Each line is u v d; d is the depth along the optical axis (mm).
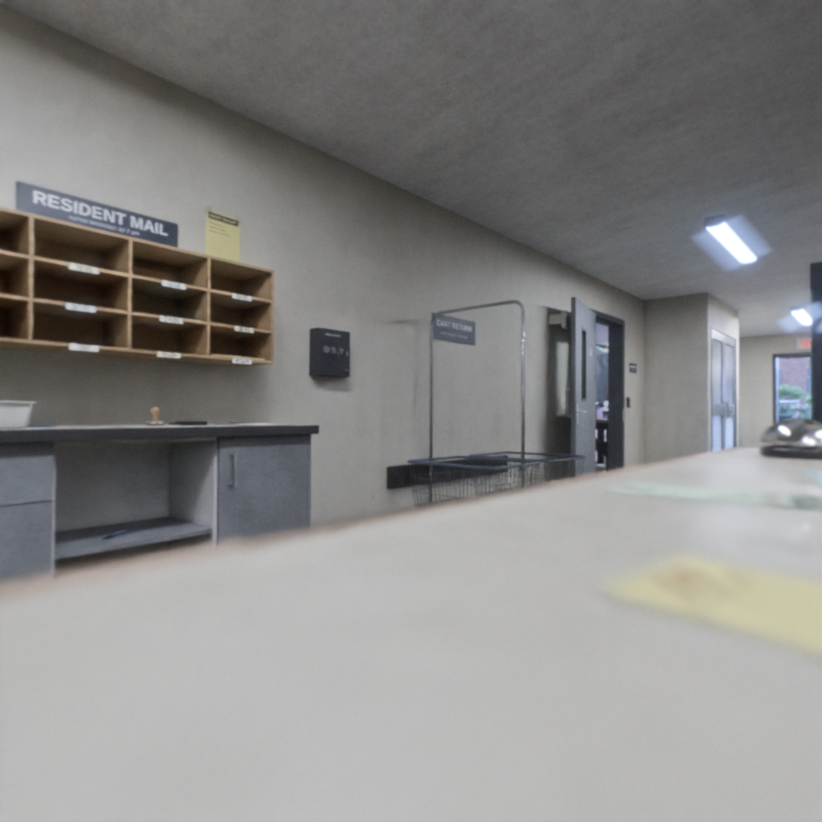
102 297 2196
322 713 95
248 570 180
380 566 186
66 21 2046
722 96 2503
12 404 1671
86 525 2144
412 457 3609
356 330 3239
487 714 95
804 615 141
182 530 2102
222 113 2600
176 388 2429
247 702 98
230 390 2625
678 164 3184
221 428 2098
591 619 139
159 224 2364
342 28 2075
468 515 281
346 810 72
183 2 1948
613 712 95
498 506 309
